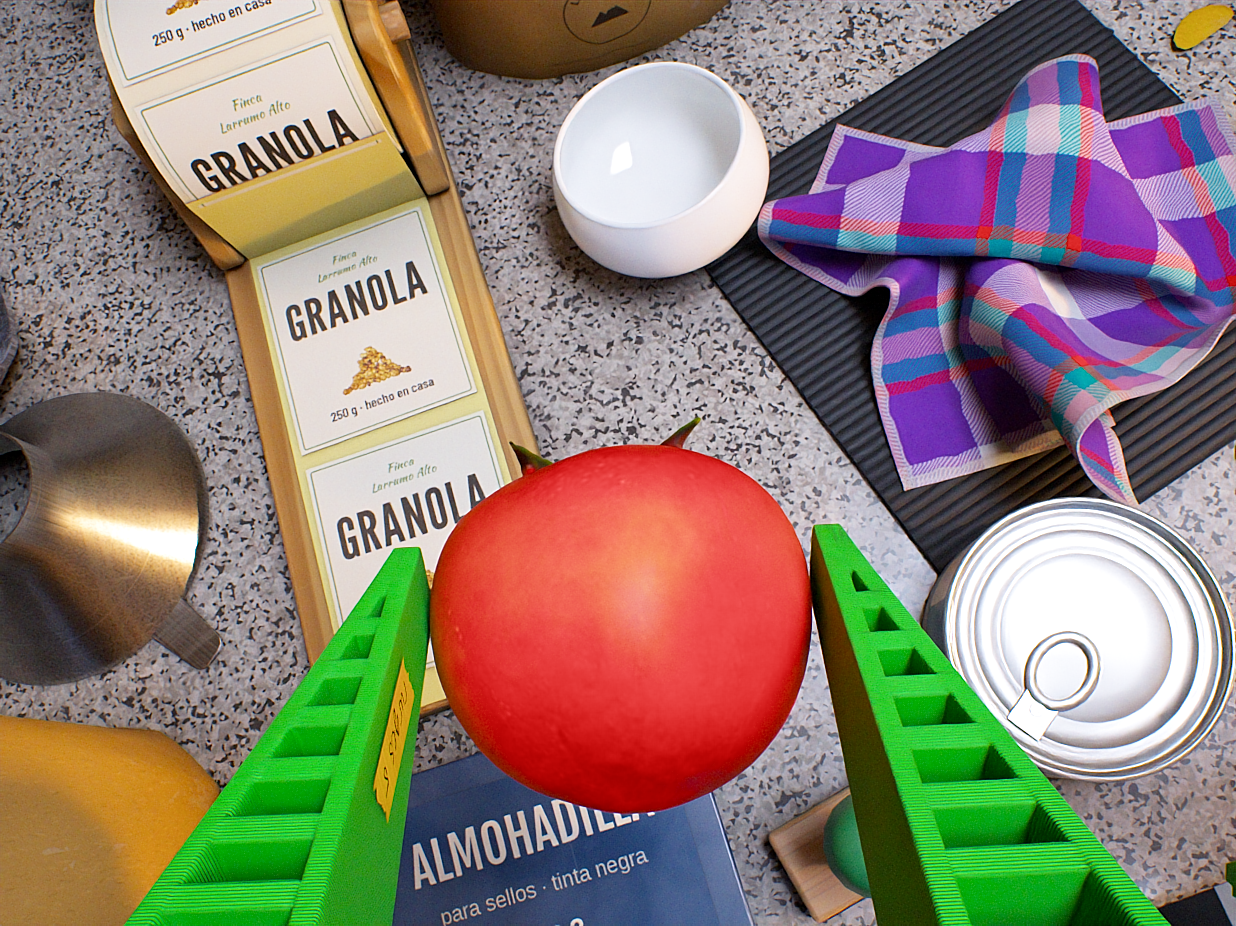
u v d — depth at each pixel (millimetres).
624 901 333
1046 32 421
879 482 376
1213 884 328
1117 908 96
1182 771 337
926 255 377
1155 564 320
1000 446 372
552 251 425
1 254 462
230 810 112
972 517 367
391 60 373
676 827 338
